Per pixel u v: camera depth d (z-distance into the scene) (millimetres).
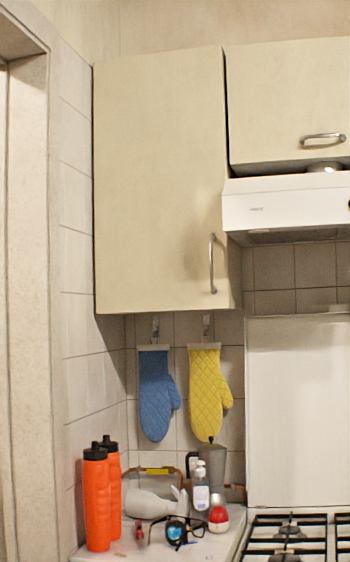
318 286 2159
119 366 2243
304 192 1704
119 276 1979
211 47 1931
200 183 1927
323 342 2105
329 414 2082
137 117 1981
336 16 2166
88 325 1961
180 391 2262
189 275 1926
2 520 1685
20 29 1532
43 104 1690
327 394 2089
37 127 1692
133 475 2294
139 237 1967
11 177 1706
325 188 1692
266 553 1724
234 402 2216
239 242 2037
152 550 1753
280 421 2120
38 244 1679
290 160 1892
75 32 1901
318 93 1869
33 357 1674
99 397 2033
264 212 1729
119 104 1996
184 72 1949
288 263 2186
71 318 1829
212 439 2069
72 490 1779
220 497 2039
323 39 1869
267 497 2111
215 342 2209
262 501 2114
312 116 1872
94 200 2006
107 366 2119
